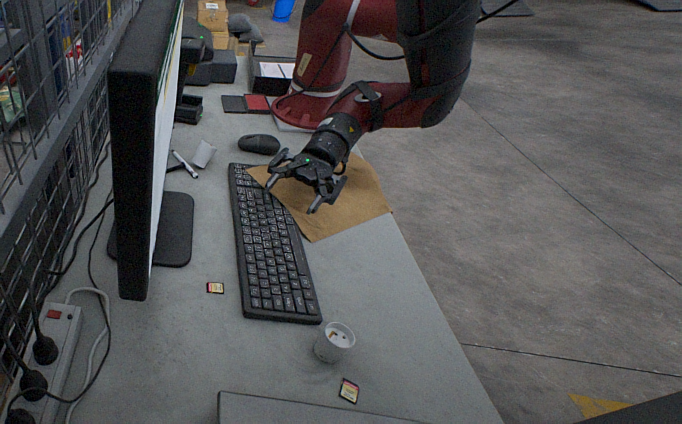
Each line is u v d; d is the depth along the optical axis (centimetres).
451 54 56.9
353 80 344.7
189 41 97.1
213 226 78.2
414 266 70.8
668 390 147.2
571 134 274.3
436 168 246.7
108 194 85.3
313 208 68.0
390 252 73.3
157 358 57.6
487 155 257.1
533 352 155.9
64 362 53.7
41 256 75.4
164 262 69.7
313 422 46.6
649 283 181.6
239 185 84.6
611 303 173.5
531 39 408.8
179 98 107.1
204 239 75.5
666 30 409.8
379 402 53.0
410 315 63.2
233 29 398.9
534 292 176.9
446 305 171.1
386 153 259.3
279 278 66.0
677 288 179.9
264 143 95.0
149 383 54.8
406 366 56.8
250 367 56.6
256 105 113.6
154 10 40.3
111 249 71.9
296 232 75.2
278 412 47.4
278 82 117.2
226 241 75.1
